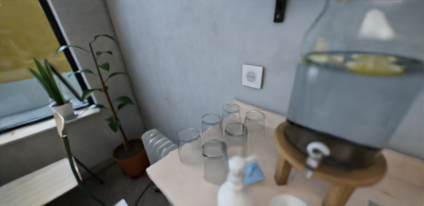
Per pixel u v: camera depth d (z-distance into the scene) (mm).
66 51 1266
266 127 594
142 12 923
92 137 1443
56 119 1040
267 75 539
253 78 571
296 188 373
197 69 780
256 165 384
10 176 1128
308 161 236
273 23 464
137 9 948
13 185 956
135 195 1338
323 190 366
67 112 1268
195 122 992
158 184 402
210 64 706
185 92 937
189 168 439
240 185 255
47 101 3044
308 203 341
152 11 851
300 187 375
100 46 1285
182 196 368
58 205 1290
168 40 853
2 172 1093
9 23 2476
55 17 1142
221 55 643
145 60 1139
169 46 868
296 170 418
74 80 3246
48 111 2833
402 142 372
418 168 354
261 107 607
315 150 231
